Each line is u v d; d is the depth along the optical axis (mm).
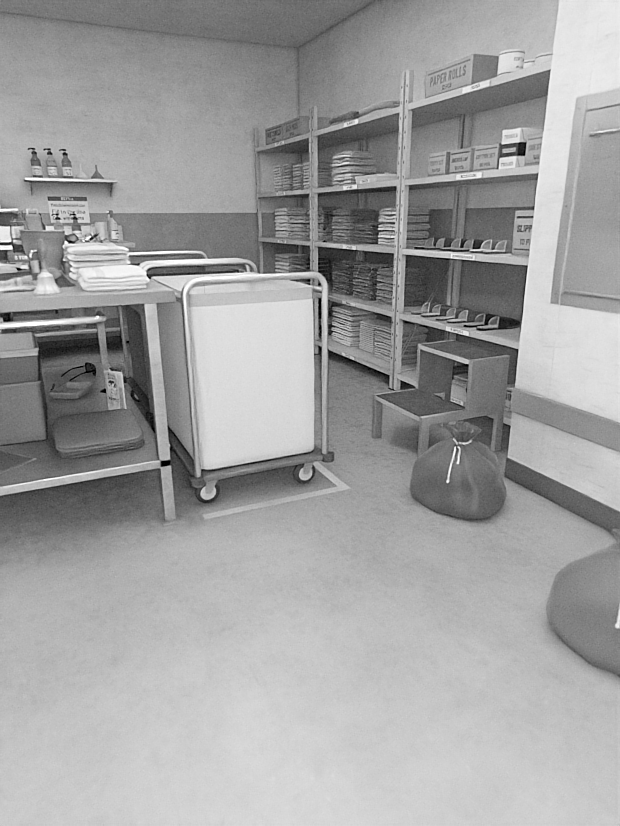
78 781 1235
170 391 2663
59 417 2496
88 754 1294
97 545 2101
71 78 4779
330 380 4159
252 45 5251
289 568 1949
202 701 1425
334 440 3049
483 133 3483
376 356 4293
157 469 2724
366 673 1503
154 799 1194
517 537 2123
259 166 5511
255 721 1367
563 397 2263
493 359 2721
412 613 1725
